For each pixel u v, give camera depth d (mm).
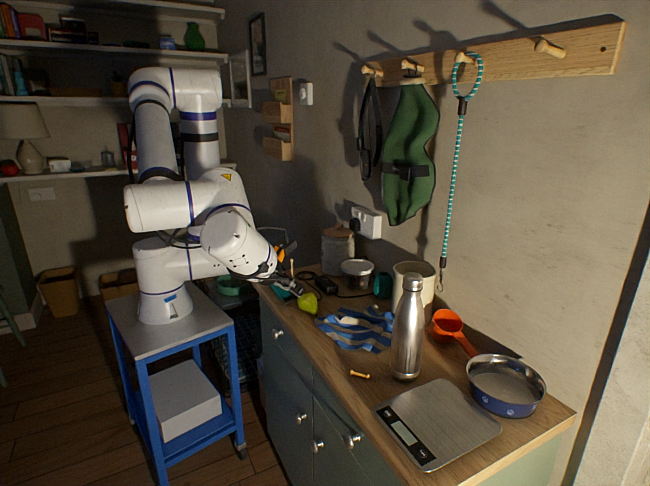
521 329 883
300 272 1432
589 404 768
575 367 782
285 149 1881
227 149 3115
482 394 786
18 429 1773
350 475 922
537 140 779
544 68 728
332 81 1467
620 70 634
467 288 1012
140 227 758
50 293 2600
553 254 786
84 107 2618
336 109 1473
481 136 899
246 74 2329
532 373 840
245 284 2009
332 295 1269
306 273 1433
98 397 1970
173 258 1346
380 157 1267
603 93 661
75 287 2675
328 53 1461
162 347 1248
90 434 1750
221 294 1915
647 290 635
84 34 2288
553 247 784
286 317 1136
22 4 2301
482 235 941
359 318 1089
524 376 859
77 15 2452
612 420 717
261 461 1625
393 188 1146
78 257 2887
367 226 1342
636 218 646
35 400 1946
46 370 2165
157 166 822
